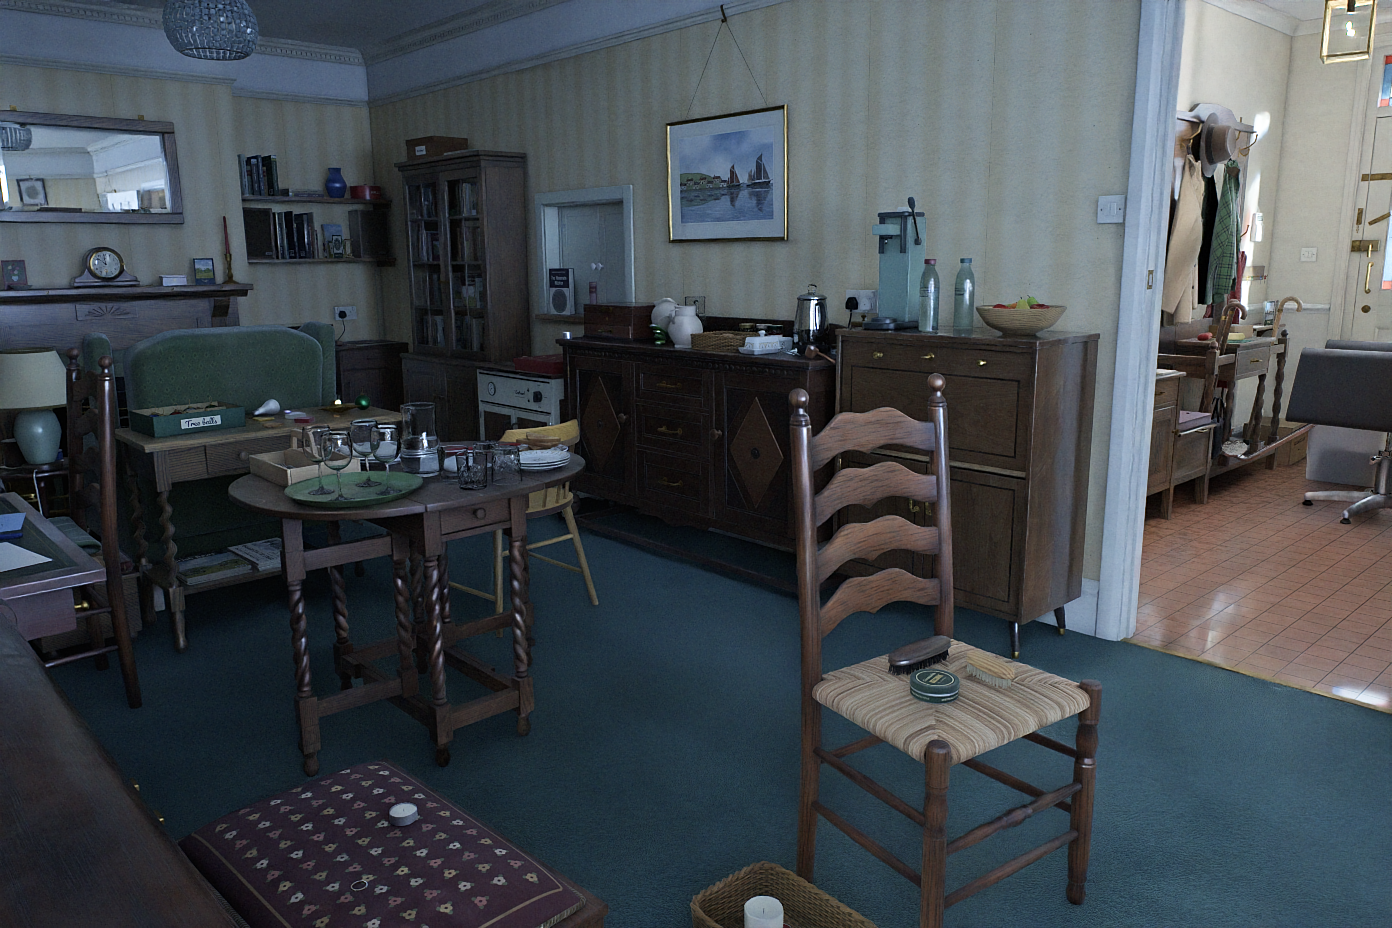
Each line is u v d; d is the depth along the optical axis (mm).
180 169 5739
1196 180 5225
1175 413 4796
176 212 5728
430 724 2593
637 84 4781
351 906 1227
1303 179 6274
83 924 806
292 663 3292
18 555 1868
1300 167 6277
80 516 3145
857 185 3928
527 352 5699
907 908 2026
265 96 6324
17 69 5164
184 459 3316
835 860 2189
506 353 5607
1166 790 2455
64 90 5313
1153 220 3133
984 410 3194
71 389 3083
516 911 1244
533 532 4822
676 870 2160
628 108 4853
